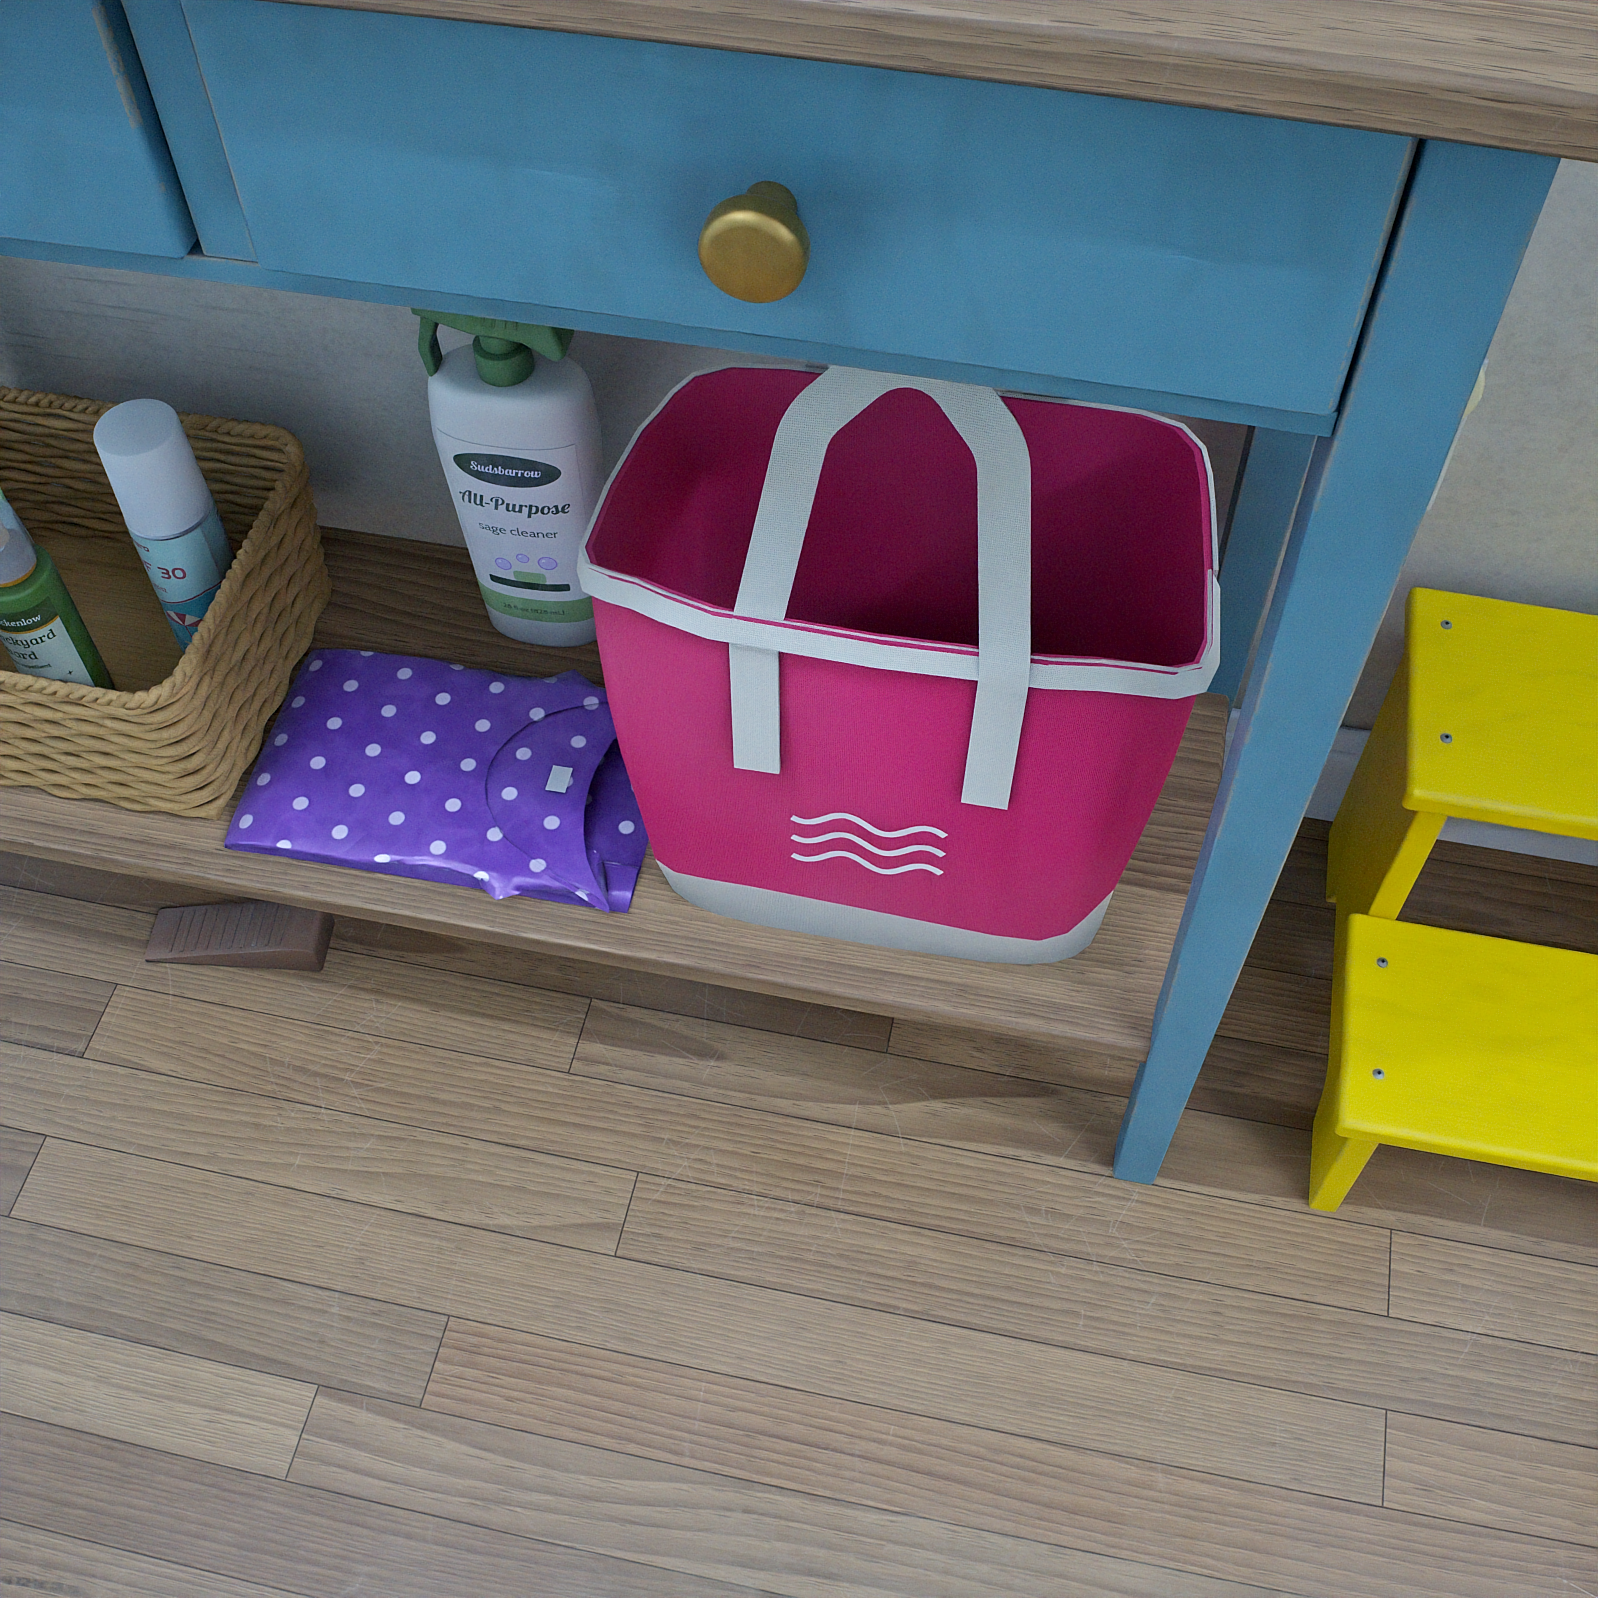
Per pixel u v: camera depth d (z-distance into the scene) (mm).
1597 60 464
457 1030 1177
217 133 587
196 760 1015
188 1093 1151
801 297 583
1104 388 597
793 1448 1021
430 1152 1127
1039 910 929
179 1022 1181
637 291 595
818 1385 1042
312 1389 1041
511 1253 1089
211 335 1124
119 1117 1141
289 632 1102
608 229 577
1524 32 471
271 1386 1042
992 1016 986
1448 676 1011
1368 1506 999
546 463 998
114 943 1216
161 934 1213
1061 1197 1108
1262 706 709
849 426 903
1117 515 925
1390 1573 978
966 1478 1011
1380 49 466
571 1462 1017
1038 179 528
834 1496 1006
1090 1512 1000
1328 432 592
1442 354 552
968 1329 1061
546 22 503
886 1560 986
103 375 1175
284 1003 1189
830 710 816
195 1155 1126
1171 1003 919
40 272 1109
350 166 577
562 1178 1117
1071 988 996
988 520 749
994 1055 1165
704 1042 1171
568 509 1031
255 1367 1049
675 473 922
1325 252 527
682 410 896
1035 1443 1022
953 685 791
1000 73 487
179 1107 1145
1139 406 600
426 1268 1084
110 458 978
